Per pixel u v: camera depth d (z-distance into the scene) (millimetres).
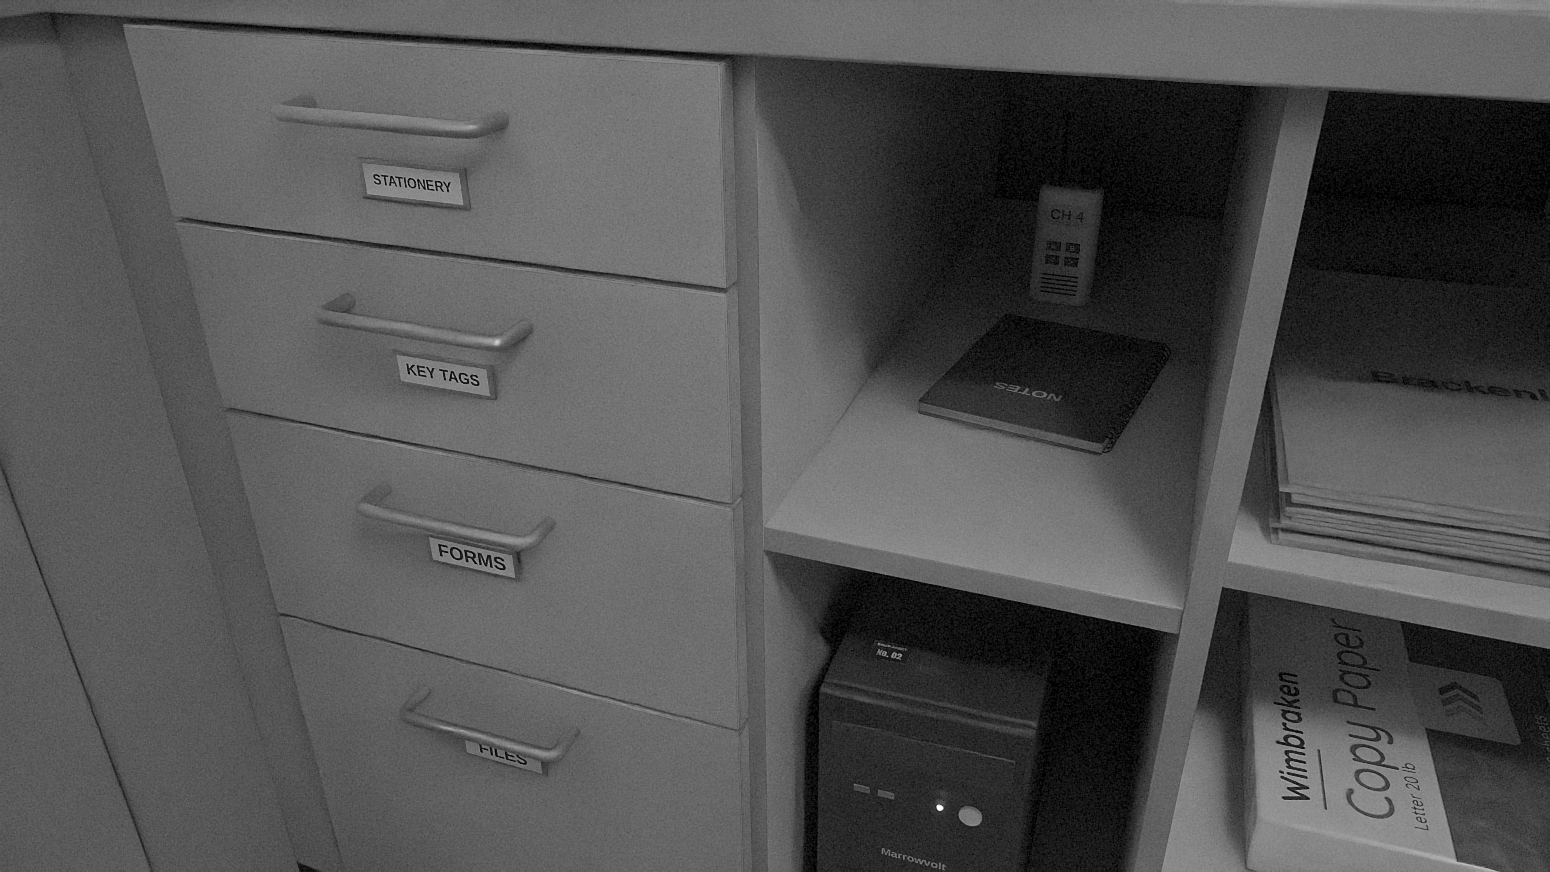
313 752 1087
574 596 843
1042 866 1174
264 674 1058
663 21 622
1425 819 795
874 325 980
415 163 718
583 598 840
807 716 977
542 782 953
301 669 1001
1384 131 1282
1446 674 928
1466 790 819
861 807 926
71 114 821
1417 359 814
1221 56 534
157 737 985
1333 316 885
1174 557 746
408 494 856
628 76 643
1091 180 1076
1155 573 730
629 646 846
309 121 689
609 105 655
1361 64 516
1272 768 838
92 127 830
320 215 766
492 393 780
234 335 845
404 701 970
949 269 1222
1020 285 1178
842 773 916
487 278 741
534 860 1006
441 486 840
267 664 1050
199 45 738
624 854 958
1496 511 641
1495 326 865
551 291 728
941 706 868
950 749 866
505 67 668
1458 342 840
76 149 828
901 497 814
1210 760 917
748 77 640
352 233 763
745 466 760
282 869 1166
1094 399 921
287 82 727
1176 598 707
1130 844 935
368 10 683
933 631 944
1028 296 1151
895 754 887
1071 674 1435
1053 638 937
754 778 891
